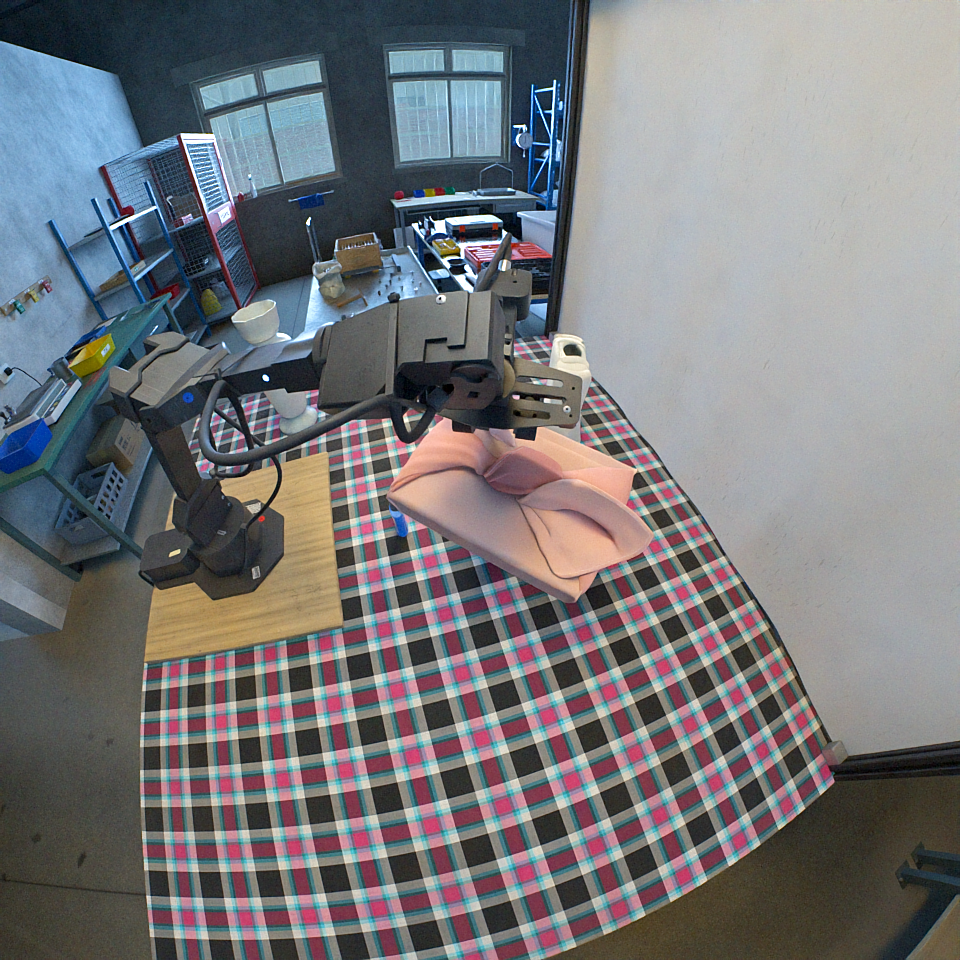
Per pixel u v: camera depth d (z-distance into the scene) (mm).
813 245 297
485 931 290
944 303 182
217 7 1479
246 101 2293
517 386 308
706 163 385
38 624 1212
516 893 321
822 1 137
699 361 570
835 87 178
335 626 540
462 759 434
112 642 1305
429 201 3277
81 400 1195
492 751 440
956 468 210
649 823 362
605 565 368
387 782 414
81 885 647
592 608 562
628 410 824
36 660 1188
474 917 302
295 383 238
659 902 293
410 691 493
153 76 1713
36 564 1244
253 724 453
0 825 684
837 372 330
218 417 893
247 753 425
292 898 306
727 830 337
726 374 515
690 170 420
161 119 2045
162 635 515
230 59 1877
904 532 280
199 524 509
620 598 570
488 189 3561
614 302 747
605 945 681
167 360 286
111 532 1331
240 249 3452
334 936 279
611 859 338
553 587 384
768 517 495
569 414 300
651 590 574
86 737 1016
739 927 638
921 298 202
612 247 680
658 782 395
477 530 413
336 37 2021
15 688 1076
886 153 173
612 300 751
